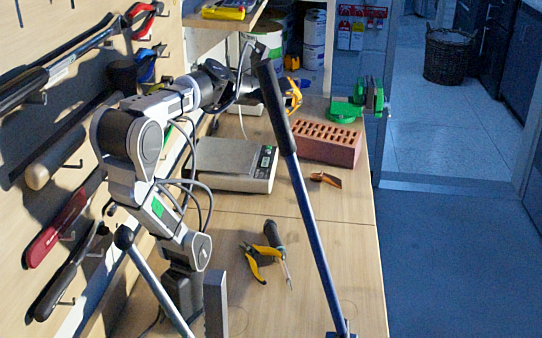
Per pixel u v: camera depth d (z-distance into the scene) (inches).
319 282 39.81
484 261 100.52
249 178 49.38
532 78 148.53
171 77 43.59
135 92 32.82
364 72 111.01
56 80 26.43
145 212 27.52
